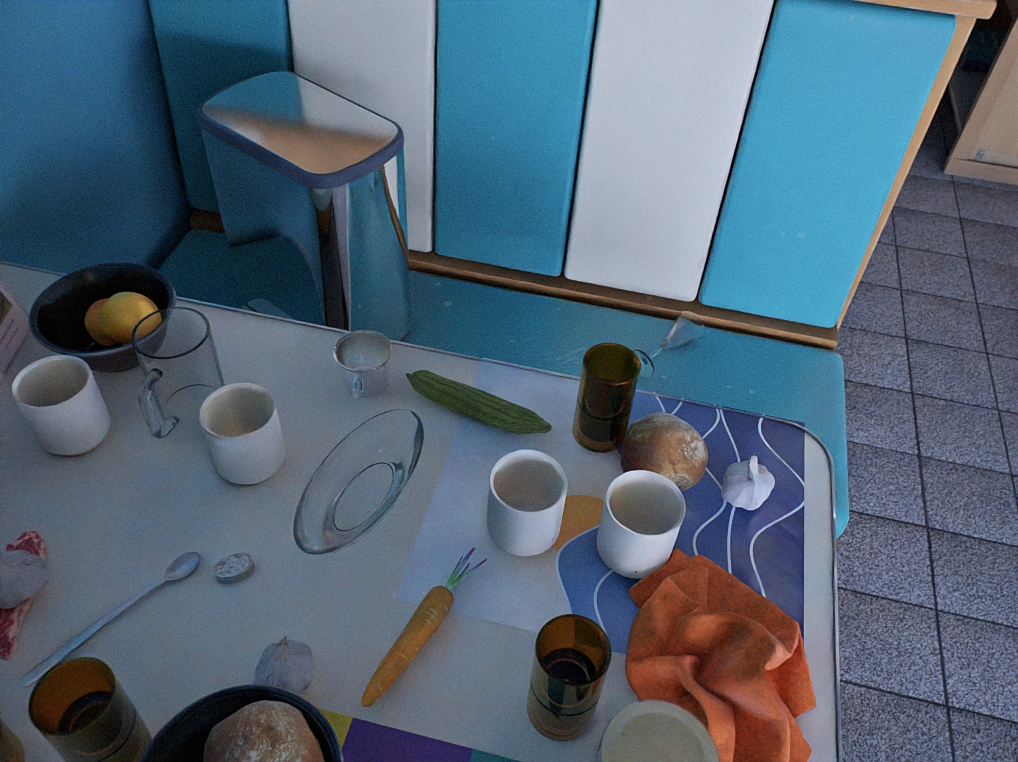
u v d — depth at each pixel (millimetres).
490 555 950
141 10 1507
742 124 1417
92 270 1128
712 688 837
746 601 910
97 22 1402
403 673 856
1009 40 2550
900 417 2133
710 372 1518
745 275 1546
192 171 1677
